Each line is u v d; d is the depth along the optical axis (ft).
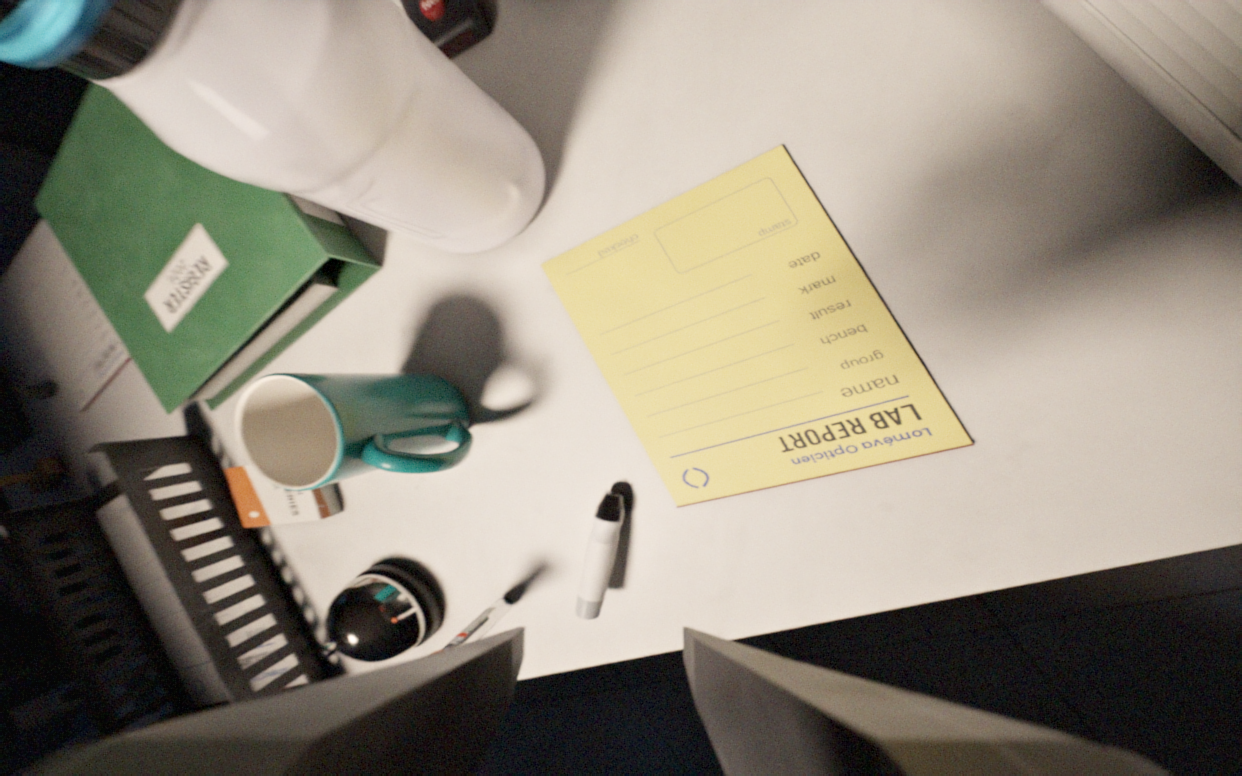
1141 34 0.438
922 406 0.629
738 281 0.699
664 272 0.740
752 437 0.718
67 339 1.494
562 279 0.809
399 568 1.029
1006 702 2.716
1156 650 2.434
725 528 0.758
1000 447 0.607
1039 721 2.665
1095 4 0.451
